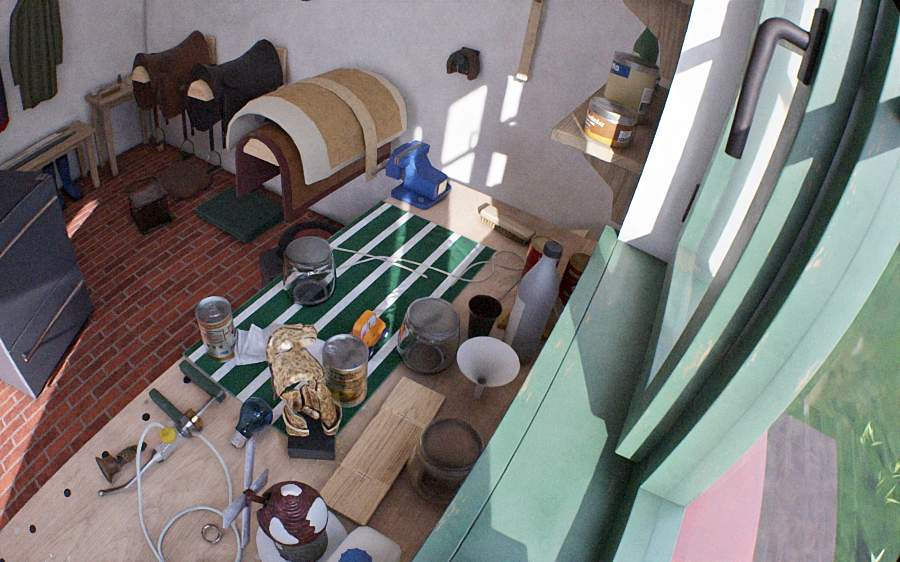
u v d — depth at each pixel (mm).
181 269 2329
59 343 1672
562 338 625
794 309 256
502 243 1331
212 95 2036
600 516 436
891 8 130
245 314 1001
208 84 1994
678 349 389
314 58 2277
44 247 1499
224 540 631
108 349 1852
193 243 2499
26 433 1397
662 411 400
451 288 1160
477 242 1315
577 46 1653
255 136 1670
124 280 2195
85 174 2874
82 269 2193
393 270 1180
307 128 1646
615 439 512
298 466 764
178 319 2075
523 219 1441
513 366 879
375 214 1349
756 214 287
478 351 908
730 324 325
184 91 2451
